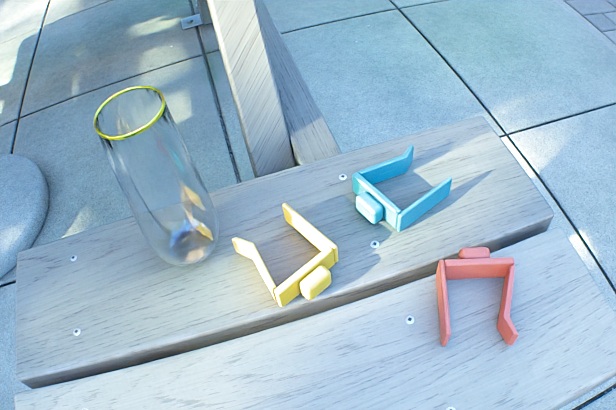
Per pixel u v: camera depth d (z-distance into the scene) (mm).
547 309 341
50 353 352
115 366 362
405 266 378
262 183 442
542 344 324
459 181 424
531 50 1268
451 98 1161
